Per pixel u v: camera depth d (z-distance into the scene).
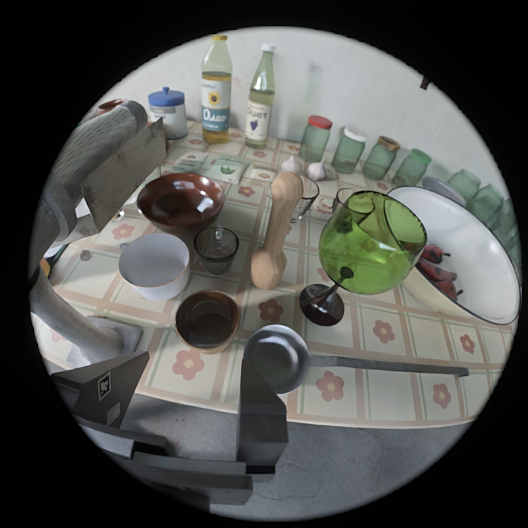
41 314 0.139
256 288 0.347
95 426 0.082
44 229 0.113
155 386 0.243
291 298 0.348
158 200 0.388
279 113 0.656
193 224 0.329
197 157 0.528
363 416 0.264
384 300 0.380
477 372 0.326
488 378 0.322
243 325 0.308
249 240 0.403
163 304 0.303
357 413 0.265
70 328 0.172
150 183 0.366
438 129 0.609
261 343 0.290
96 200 0.144
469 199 0.748
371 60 0.494
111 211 0.166
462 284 0.443
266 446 0.100
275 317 0.324
